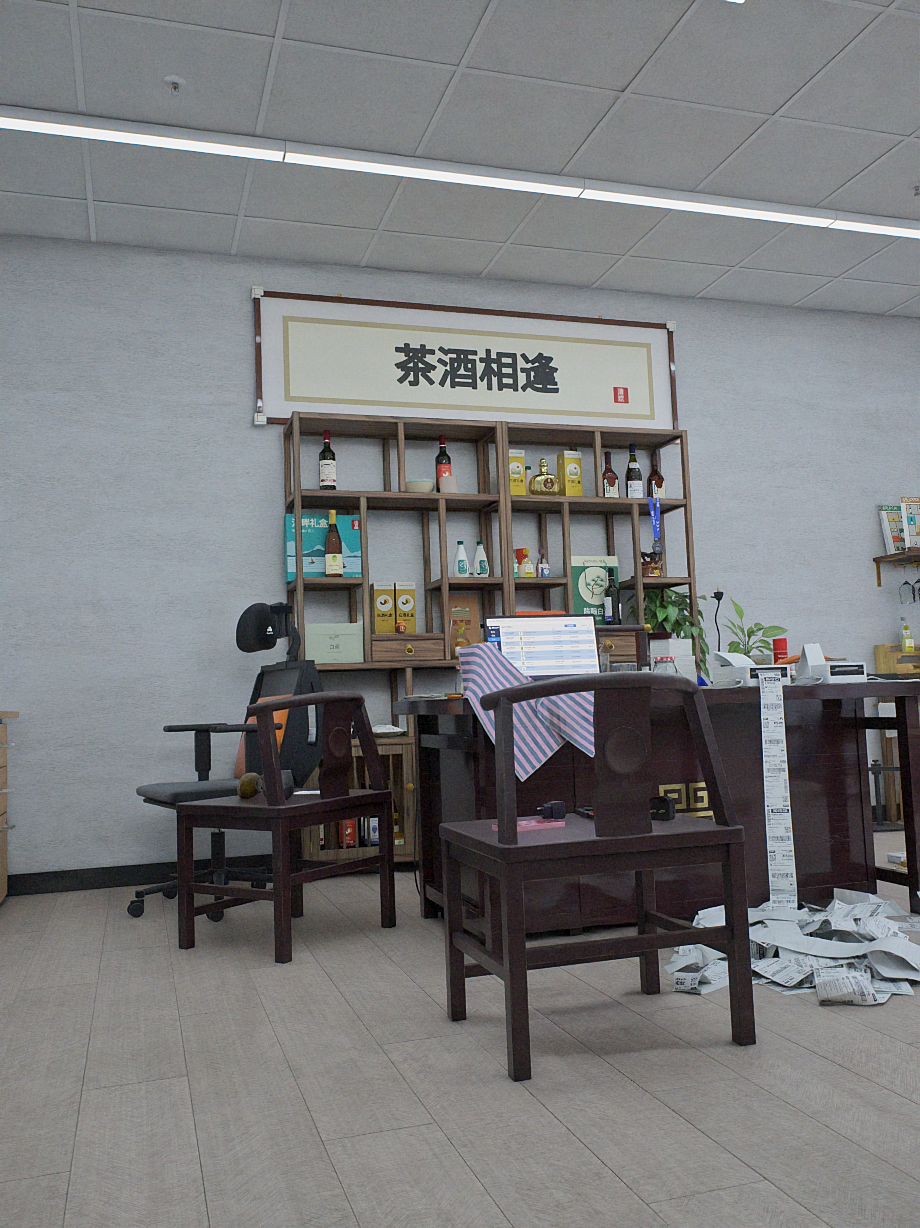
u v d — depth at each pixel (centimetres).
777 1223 138.9
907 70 350.0
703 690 301.8
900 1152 158.6
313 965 287.9
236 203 423.9
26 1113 187.9
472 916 296.3
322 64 334.5
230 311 468.9
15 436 436.5
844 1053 202.5
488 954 212.0
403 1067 204.2
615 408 521.5
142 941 326.7
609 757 205.2
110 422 448.7
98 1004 257.2
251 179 404.4
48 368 443.0
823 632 548.4
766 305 556.6
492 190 421.3
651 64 340.5
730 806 214.6
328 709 313.2
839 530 557.4
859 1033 213.9
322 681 466.0
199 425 460.0
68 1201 153.1
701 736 219.5
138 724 440.7
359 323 485.1
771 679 309.3
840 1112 174.4
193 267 465.7
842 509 559.3
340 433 475.3
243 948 311.7
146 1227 144.4
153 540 449.6
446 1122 176.6
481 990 256.5
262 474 466.5
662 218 451.8
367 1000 251.6
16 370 439.1
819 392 561.8
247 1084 198.2
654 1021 226.9
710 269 508.2
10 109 349.6
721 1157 159.3
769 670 310.2
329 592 470.7
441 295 500.6
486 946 282.8
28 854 423.3
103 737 436.1
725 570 534.0
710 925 281.6
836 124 381.8
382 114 364.1
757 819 331.1
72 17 306.8
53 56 325.2
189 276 464.8
